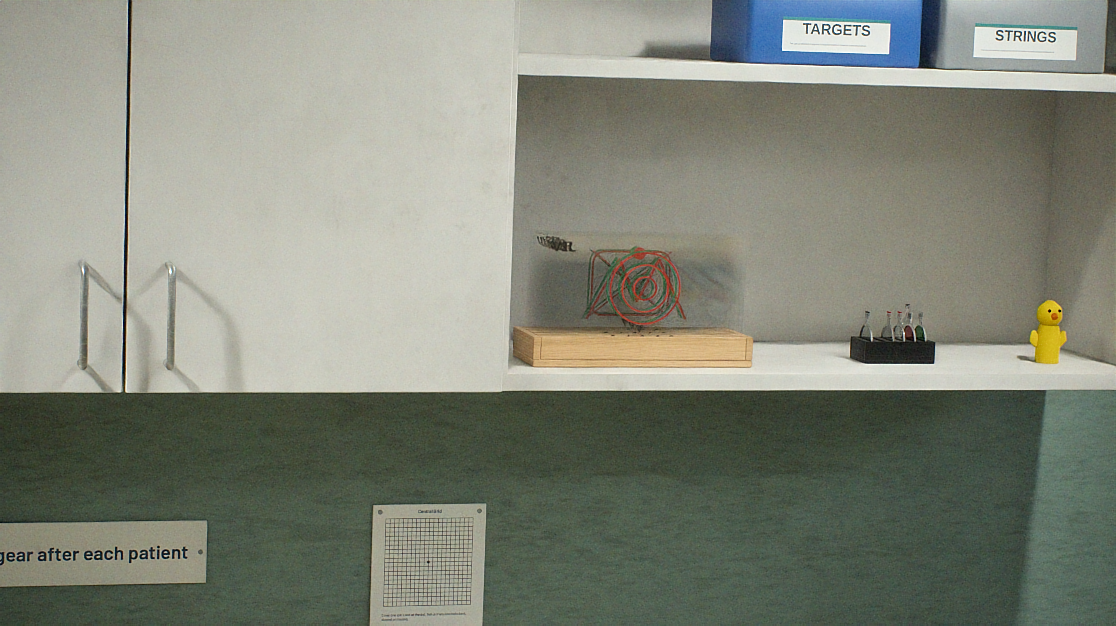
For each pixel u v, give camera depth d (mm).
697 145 2982
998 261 3091
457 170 2622
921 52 2859
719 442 3046
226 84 2555
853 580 3108
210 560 2914
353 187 2598
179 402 2885
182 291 2568
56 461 2859
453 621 2987
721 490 3053
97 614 2890
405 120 2603
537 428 2989
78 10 2512
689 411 3032
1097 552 3183
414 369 2635
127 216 2557
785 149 3009
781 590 3087
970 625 3153
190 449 2894
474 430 2971
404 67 2597
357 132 2593
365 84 2589
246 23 2553
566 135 2943
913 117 3043
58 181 2526
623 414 3013
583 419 3002
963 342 3084
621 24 2943
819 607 3101
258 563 2928
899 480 3107
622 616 3042
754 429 3055
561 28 2927
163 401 2880
